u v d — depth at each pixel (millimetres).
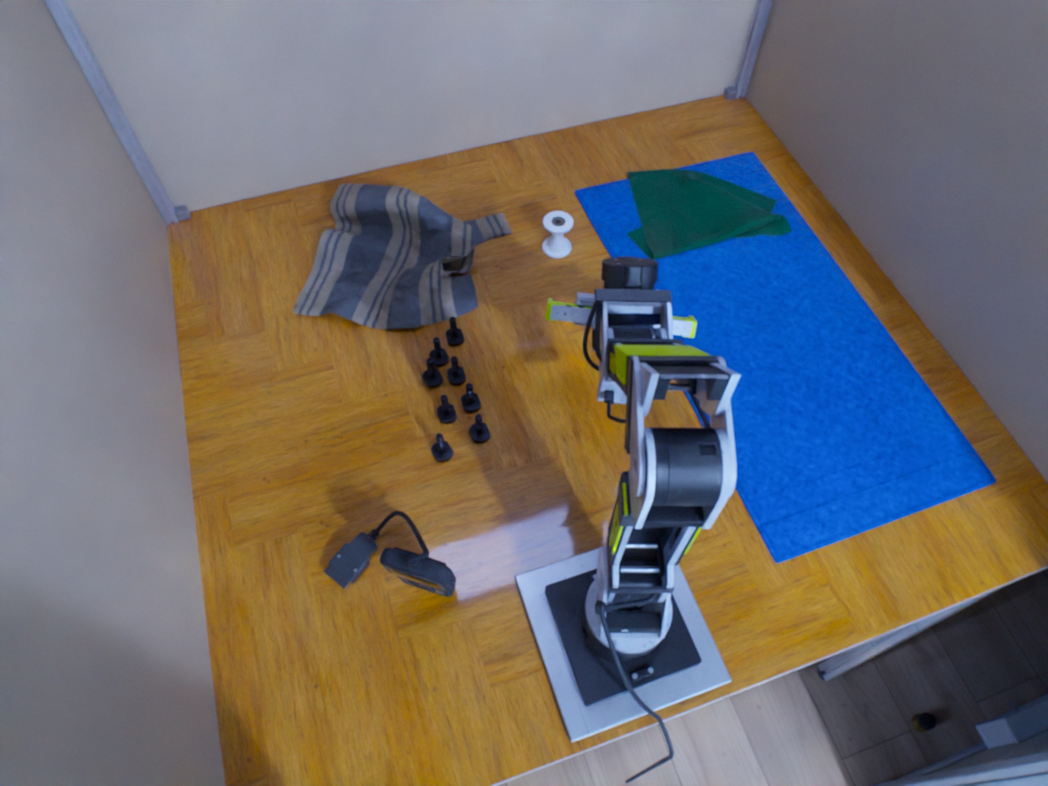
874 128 1101
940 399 1038
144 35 976
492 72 1207
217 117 1110
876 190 1135
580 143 1332
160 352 984
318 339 1088
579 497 953
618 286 778
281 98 1120
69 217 784
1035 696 1644
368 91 1160
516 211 1236
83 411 686
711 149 1326
